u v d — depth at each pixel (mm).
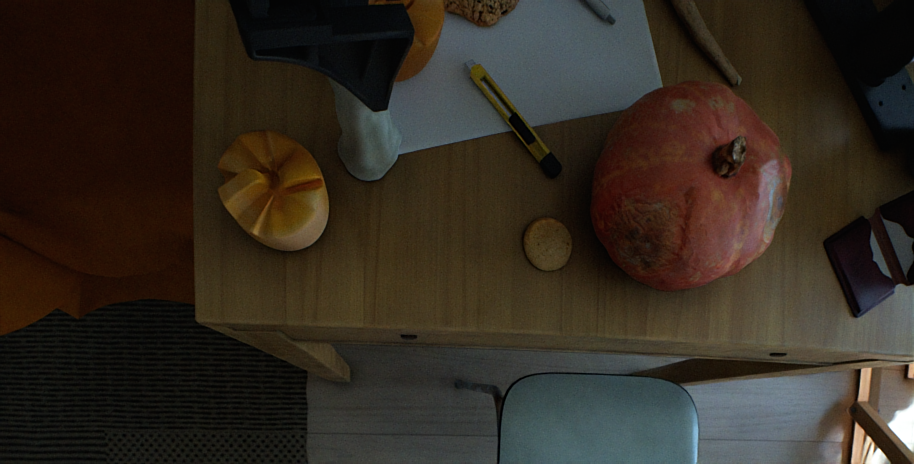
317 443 1153
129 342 1067
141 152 611
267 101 381
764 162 335
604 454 757
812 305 461
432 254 413
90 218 612
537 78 403
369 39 235
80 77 589
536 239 411
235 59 373
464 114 400
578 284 431
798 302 458
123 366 1072
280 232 352
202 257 391
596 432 751
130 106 602
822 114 437
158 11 594
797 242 450
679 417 765
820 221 450
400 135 382
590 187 421
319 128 388
